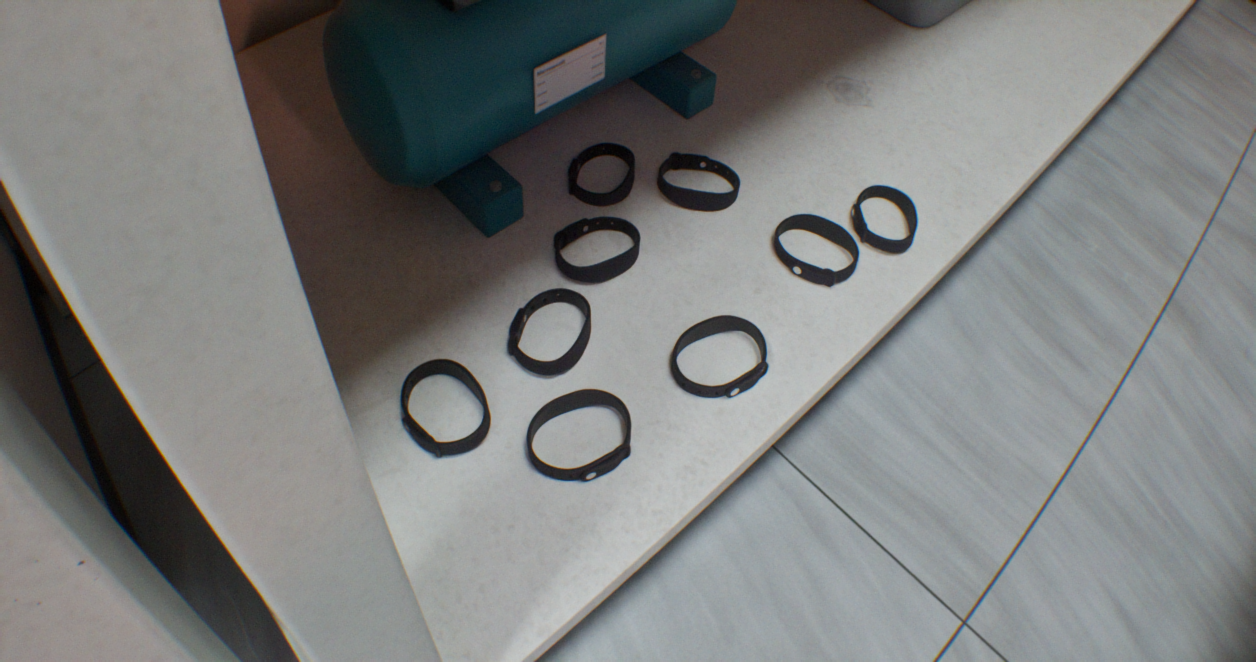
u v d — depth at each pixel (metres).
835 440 0.760
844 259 0.684
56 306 0.808
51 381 0.617
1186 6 1.078
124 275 0.150
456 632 0.471
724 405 0.585
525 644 0.469
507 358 0.602
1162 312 0.887
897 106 0.830
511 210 0.676
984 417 0.783
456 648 0.465
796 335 0.629
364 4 0.567
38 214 0.129
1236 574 0.671
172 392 0.175
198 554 0.649
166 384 0.172
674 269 0.666
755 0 0.949
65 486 0.193
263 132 0.755
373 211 0.692
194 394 0.180
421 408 0.570
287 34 0.866
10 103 0.115
